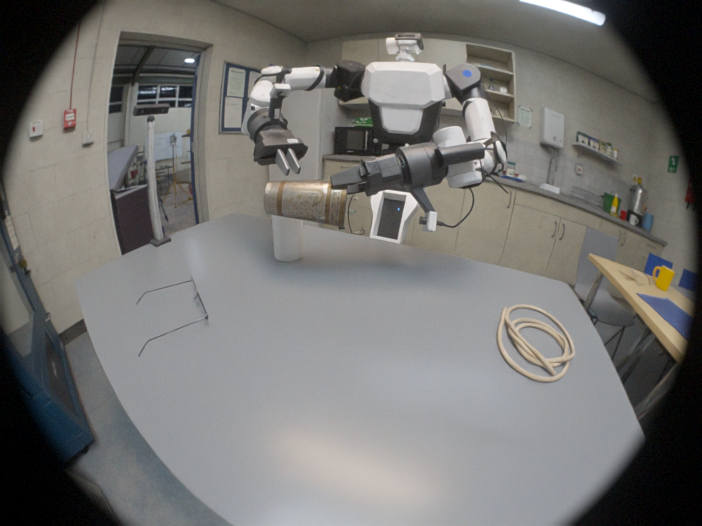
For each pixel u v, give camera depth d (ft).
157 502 1.002
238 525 0.296
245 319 1.184
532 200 5.164
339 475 0.517
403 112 2.204
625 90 2.739
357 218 7.625
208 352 0.935
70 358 2.179
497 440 0.565
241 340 1.041
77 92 1.699
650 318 0.799
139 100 17.241
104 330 0.850
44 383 0.808
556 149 5.490
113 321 0.938
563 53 3.408
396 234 2.696
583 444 0.380
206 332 1.051
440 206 6.419
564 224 4.866
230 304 1.287
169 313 1.127
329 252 2.027
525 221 5.447
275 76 2.108
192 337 1.000
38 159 1.442
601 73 2.984
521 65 4.843
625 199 4.345
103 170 3.047
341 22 5.767
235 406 0.713
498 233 5.927
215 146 5.887
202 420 0.620
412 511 0.381
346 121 8.250
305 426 0.682
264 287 1.482
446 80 1.980
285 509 0.384
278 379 0.865
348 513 0.390
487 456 0.515
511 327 1.100
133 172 17.470
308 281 1.585
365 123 7.362
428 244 6.954
